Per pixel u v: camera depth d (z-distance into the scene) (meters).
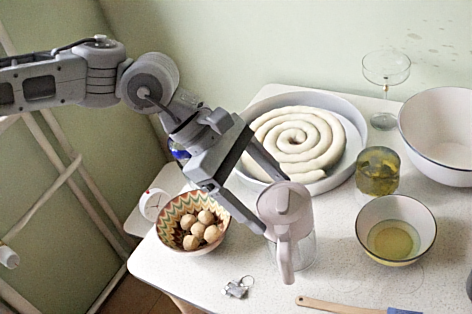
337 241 0.707
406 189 0.752
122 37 1.332
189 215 0.775
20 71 0.443
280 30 1.001
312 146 0.849
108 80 0.507
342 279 0.650
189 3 1.082
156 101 0.498
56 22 1.137
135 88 0.500
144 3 1.165
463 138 0.791
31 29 1.068
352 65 0.965
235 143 0.577
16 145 1.116
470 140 0.780
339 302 0.622
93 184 1.350
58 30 1.152
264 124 0.932
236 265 0.718
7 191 1.117
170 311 1.500
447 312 0.559
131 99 0.510
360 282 0.638
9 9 0.986
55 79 0.473
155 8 1.159
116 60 0.502
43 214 1.253
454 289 0.582
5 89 0.450
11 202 1.136
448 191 0.723
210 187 0.562
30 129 1.103
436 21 0.769
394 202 0.684
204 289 0.696
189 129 0.532
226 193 0.563
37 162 1.196
